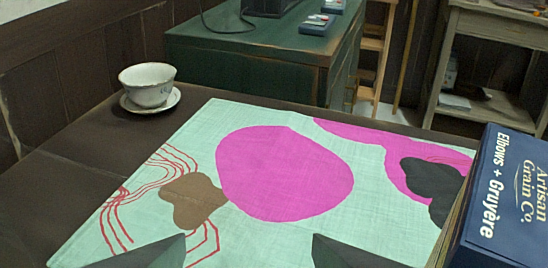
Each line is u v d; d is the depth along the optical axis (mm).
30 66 501
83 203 426
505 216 128
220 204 433
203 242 381
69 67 578
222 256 367
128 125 579
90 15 595
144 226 399
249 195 443
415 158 522
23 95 500
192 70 783
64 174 470
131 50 727
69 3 544
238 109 628
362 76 2250
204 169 488
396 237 395
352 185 469
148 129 570
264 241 389
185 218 413
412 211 429
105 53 659
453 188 465
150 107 608
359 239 392
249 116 609
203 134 560
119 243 376
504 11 1442
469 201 139
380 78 1914
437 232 400
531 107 2040
